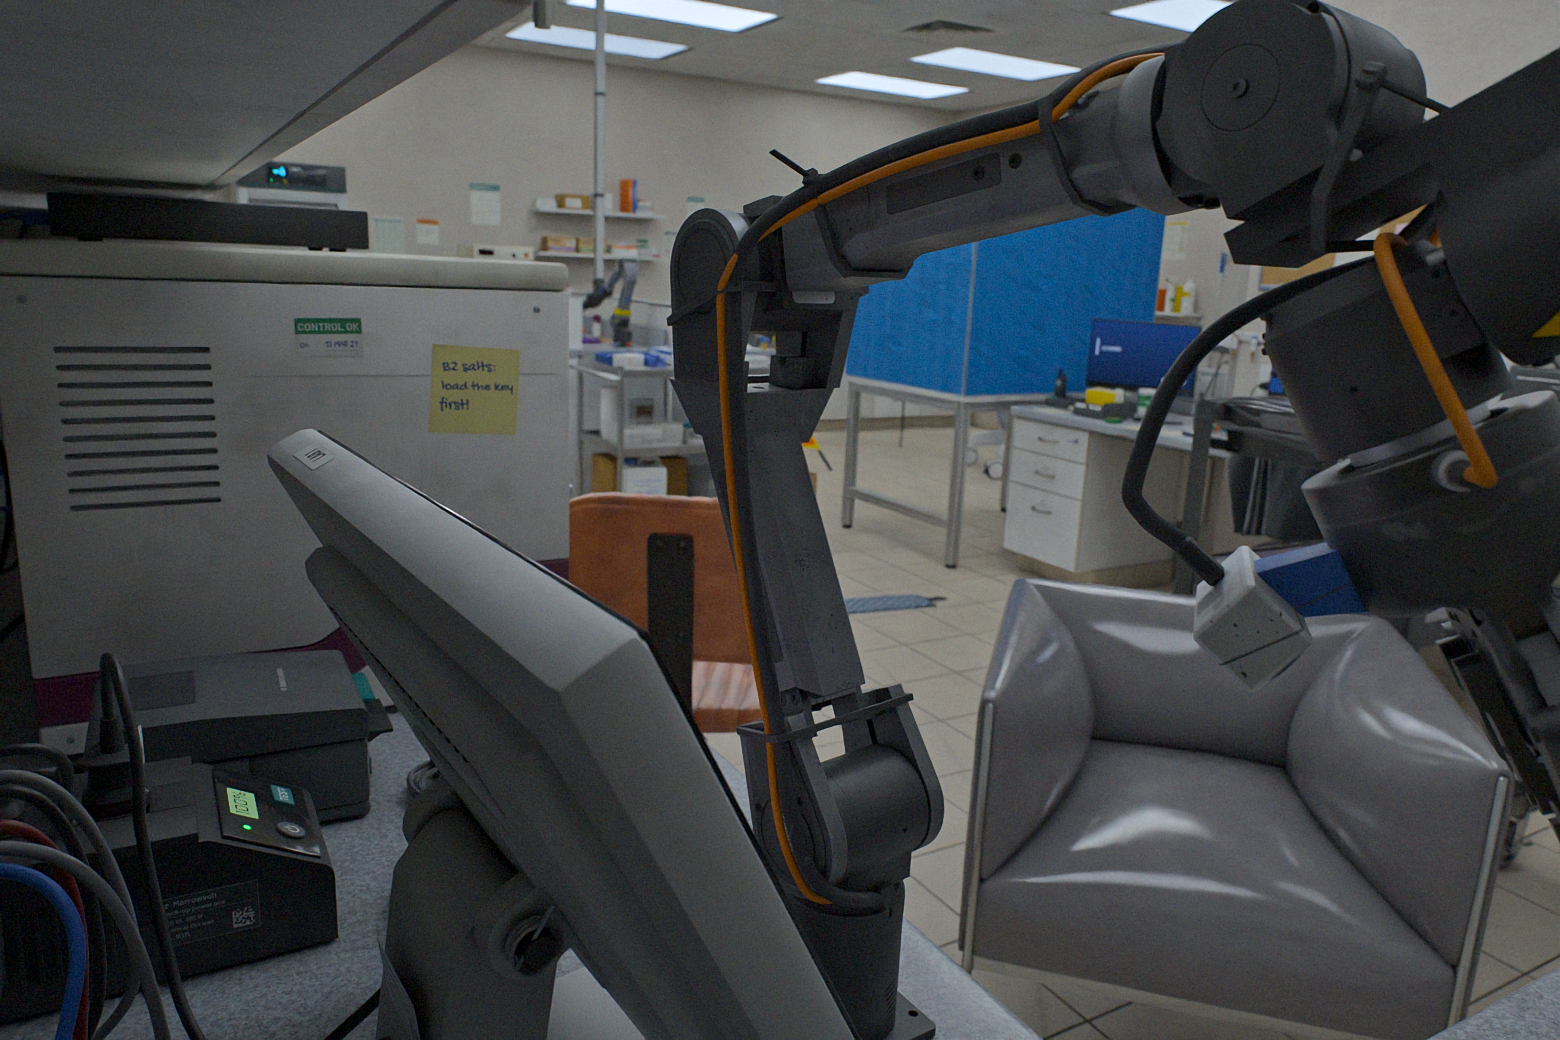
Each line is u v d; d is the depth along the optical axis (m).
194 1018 0.548
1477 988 2.121
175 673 0.788
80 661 0.832
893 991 0.573
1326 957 1.510
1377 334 0.323
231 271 0.827
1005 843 1.626
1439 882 1.466
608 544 1.492
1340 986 1.505
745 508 0.509
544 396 0.970
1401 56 0.348
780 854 0.547
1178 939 1.560
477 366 0.934
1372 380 0.326
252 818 0.637
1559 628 0.306
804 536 0.571
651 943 0.336
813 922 0.552
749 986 0.298
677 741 0.266
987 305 4.738
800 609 0.556
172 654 0.863
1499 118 0.297
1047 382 5.023
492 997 0.410
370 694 0.807
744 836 0.287
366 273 0.875
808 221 0.506
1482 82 3.625
